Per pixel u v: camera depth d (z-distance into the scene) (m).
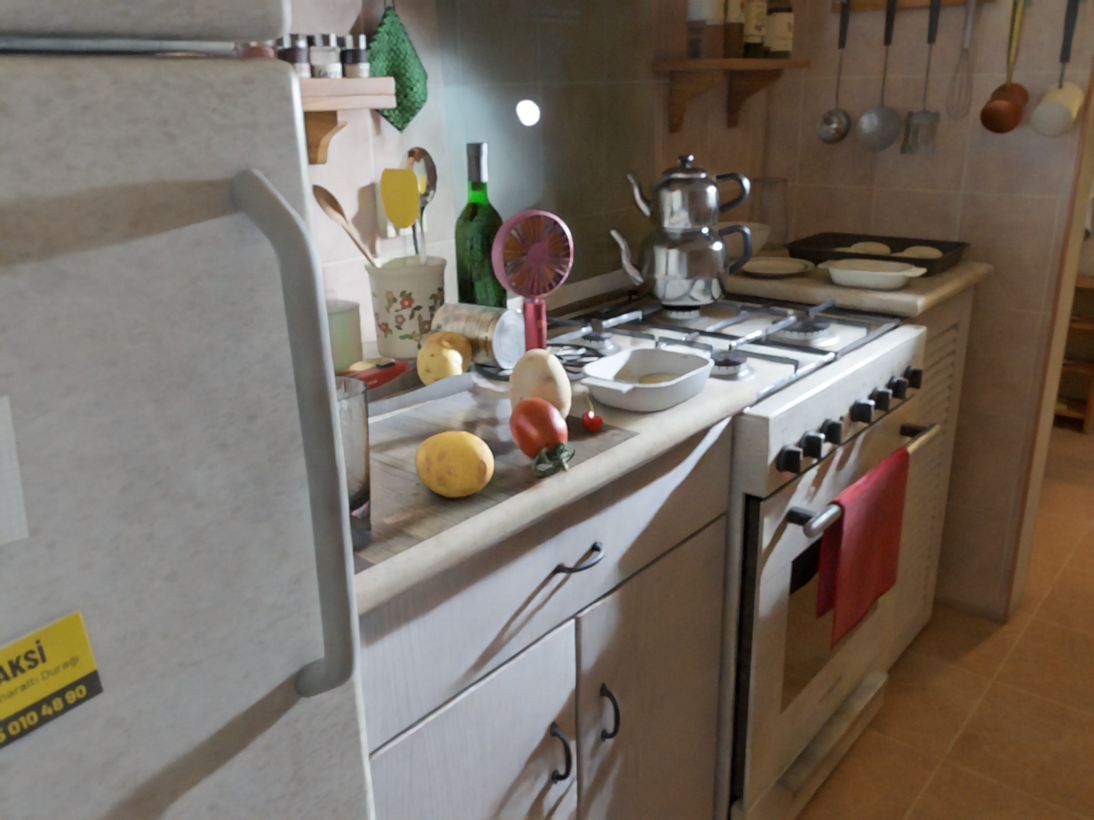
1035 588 2.462
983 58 2.003
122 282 0.497
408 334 1.361
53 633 0.500
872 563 1.492
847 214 2.284
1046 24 1.913
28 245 0.458
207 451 0.556
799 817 1.714
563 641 1.048
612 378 1.222
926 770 1.823
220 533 0.574
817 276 1.896
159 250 0.509
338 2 1.332
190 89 0.505
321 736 0.673
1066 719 1.958
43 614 0.499
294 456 0.606
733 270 1.784
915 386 1.616
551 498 0.929
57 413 0.484
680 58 2.011
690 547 1.239
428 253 1.559
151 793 0.573
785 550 1.362
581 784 1.143
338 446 0.561
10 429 0.467
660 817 1.330
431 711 0.907
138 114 0.486
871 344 1.558
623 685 1.173
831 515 1.323
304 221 0.577
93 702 0.531
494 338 1.232
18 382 0.466
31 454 0.478
